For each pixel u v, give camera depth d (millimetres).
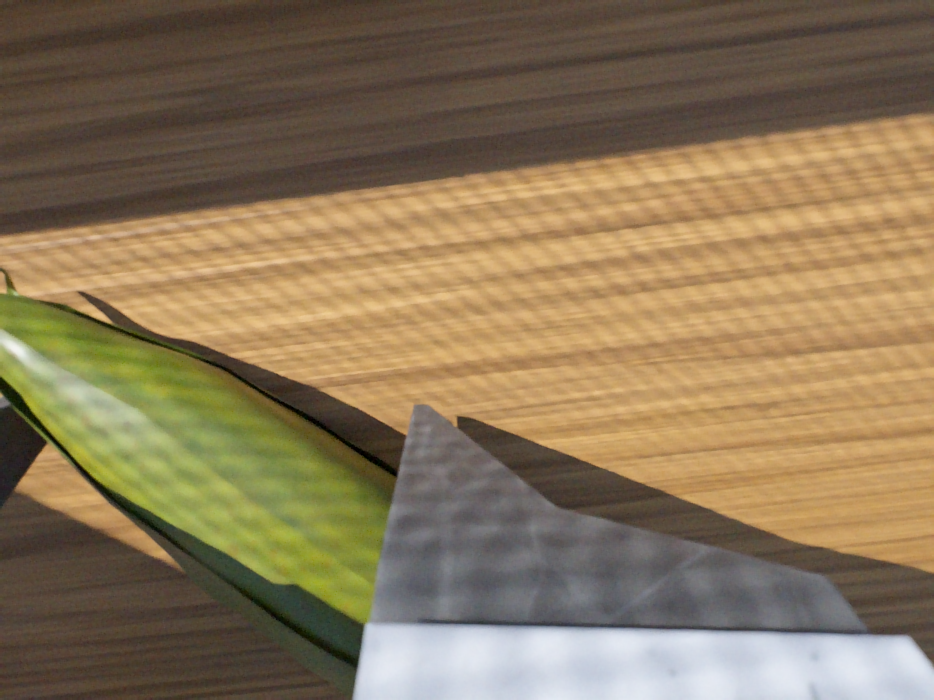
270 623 86
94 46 79
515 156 87
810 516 123
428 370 104
